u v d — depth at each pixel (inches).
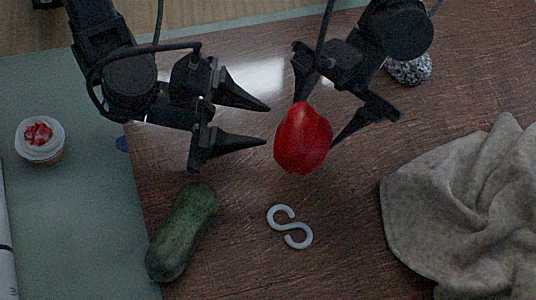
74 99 36.89
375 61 31.17
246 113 37.50
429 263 34.26
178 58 38.75
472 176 35.81
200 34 39.74
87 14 30.11
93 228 33.52
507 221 34.69
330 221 34.96
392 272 34.00
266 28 40.49
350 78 29.55
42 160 33.80
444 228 35.25
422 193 34.96
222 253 33.50
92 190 34.48
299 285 33.15
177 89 28.92
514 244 35.14
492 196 35.77
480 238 33.59
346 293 33.22
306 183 35.85
